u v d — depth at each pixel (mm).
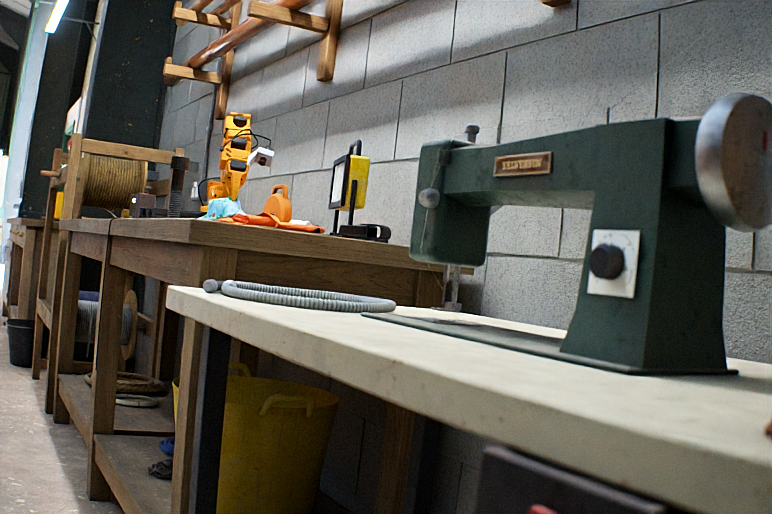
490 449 522
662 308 711
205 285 1235
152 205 3366
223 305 1064
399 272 1666
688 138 698
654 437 409
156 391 3172
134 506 1831
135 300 3762
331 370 759
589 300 773
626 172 751
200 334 1455
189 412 1448
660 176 712
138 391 3081
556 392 529
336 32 2488
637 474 415
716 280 753
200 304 1156
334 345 759
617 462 430
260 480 1697
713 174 649
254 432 1681
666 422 434
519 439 509
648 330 700
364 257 1567
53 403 3437
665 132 710
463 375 579
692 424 432
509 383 555
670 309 717
